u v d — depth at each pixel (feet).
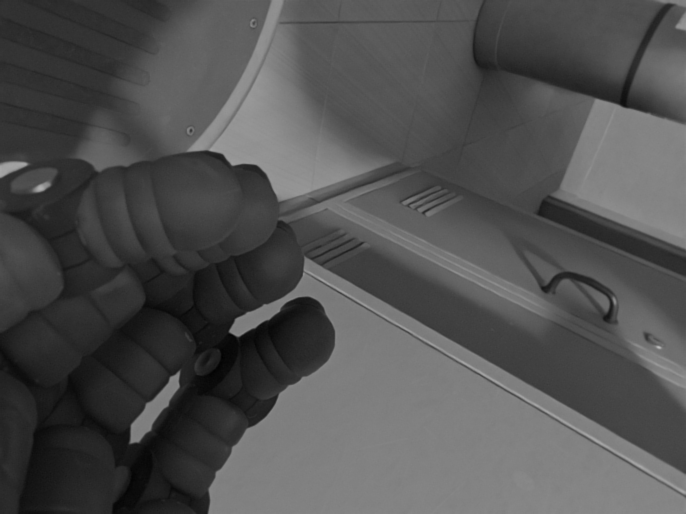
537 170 7.066
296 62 2.727
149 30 1.225
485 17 3.969
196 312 0.332
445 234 3.049
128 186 0.212
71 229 0.210
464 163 5.021
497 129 5.305
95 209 0.211
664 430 2.016
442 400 1.377
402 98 3.669
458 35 3.896
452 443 1.265
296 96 2.835
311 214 2.983
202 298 0.327
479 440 1.287
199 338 0.341
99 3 1.117
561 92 6.412
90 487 0.267
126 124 1.281
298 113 2.904
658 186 7.712
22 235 0.199
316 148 3.160
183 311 0.327
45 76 1.092
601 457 1.310
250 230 0.280
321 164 3.270
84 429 0.288
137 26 1.200
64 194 0.205
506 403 1.408
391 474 1.164
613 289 2.850
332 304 1.638
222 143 2.575
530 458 1.268
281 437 1.196
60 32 1.083
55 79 1.109
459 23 3.833
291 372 0.354
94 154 1.251
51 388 0.264
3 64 1.026
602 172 8.081
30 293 0.205
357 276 2.528
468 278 2.691
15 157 1.119
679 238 7.702
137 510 0.307
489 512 1.128
